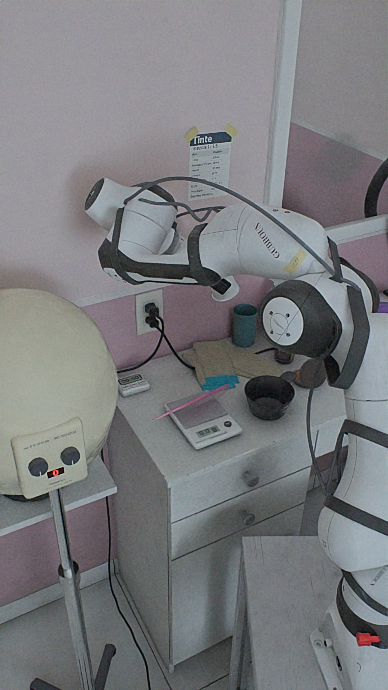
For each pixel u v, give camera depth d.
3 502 1.303
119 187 1.126
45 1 1.067
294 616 1.138
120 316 1.488
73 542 1.832
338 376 0.901
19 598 1.845
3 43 1.069
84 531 1.830
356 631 0.991
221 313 1.641
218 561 1.519
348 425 0.870
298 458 1.453
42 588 1.873
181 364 1.580
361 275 0.937
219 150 1.381
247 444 1.343
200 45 1.238
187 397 1.436
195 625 1.628
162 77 1.234
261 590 1.181
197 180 0.924
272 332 0.859
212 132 1.351
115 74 1.187
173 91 1.260
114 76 1.188
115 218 1.154
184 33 1.210
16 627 1.855
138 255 1.066
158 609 1.652
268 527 1.549
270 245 0.899
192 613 1.589
